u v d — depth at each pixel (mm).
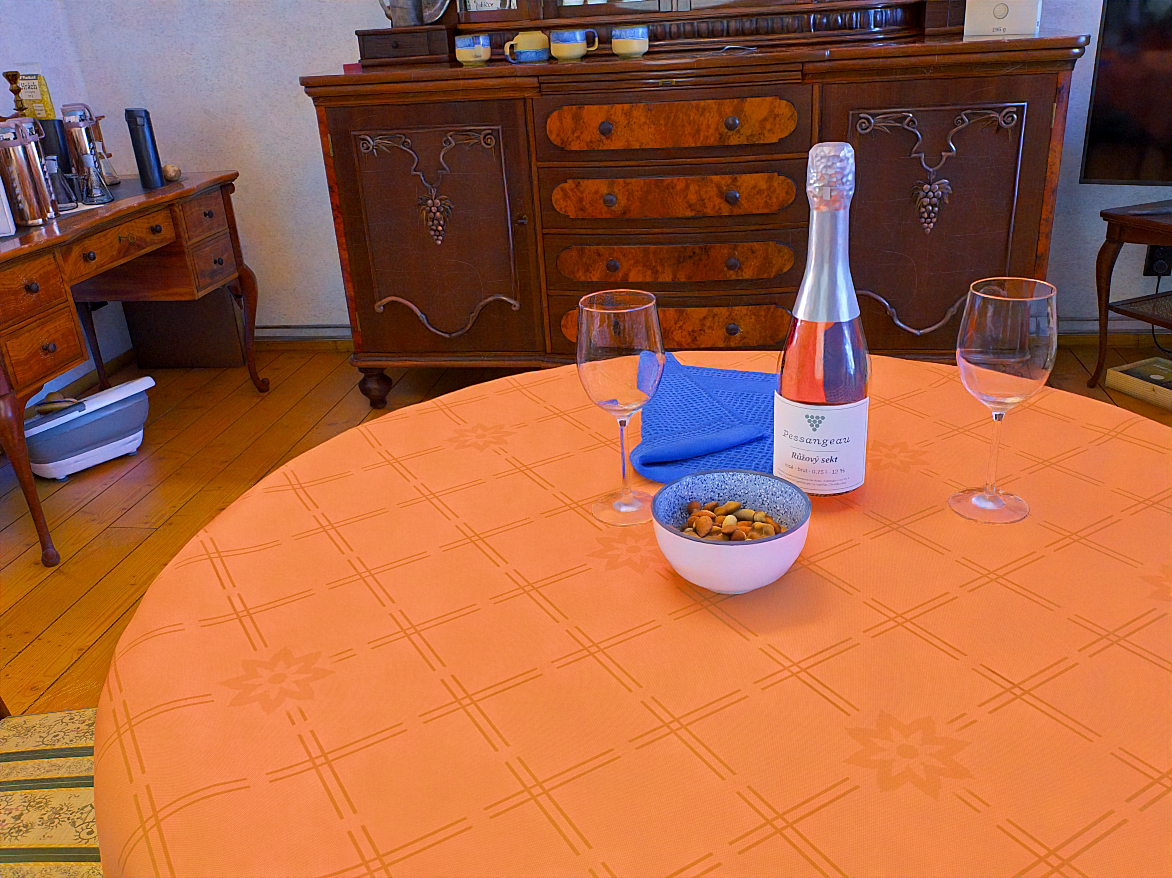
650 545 891
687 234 2842
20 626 2240
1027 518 896
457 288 3073
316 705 712
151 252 3054
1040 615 760
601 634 771
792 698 689
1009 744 636
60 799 1059
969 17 2757
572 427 1145
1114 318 3390
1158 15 2729
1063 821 576
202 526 2632
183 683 731
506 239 2986
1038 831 570
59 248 2518
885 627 758
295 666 756
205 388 3617
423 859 578
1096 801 588
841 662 722
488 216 2966
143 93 3630
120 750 676
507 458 1078
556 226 2923
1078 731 643
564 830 592
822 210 841
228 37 3502
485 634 780
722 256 2852
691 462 1035
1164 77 2775
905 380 1216
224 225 3260
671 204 2809
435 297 3096
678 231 2842
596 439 1110
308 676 744
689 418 1132
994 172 2703
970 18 2756
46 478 2972
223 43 3514
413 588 848
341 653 768
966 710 667
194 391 3595
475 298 3077
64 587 2386
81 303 3516
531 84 2759
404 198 2983
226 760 655
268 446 3095
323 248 3765
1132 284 3374
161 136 3685
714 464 1028
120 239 2757
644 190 2806
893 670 710
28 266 2382
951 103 2652
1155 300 3045
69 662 2102
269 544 933
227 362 3802
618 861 568
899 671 709
